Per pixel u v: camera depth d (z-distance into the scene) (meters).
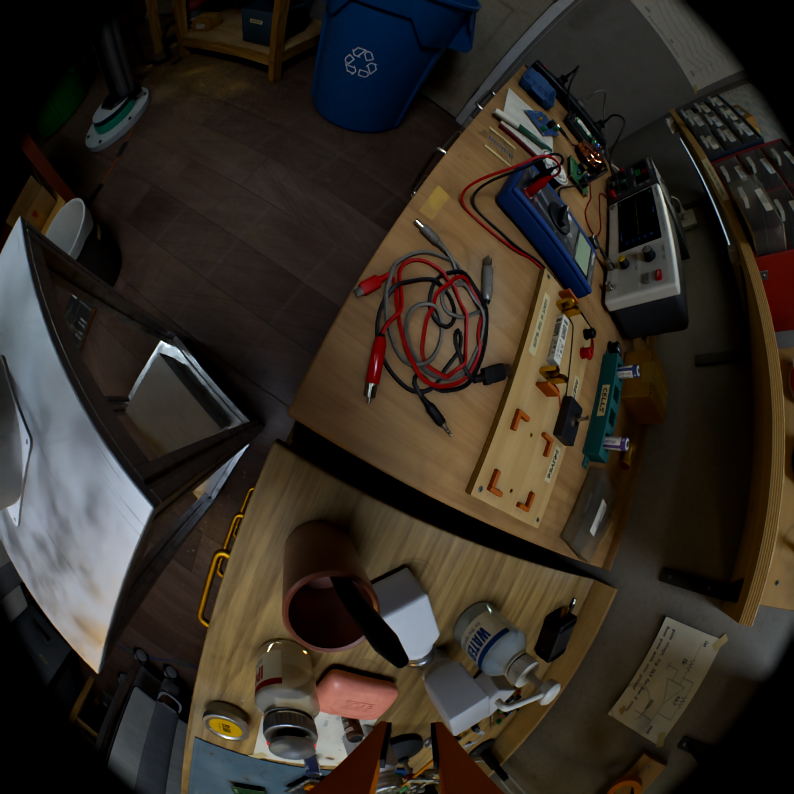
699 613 0.170
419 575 0.245
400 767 0.222
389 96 0.845
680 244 0.372
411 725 0.234
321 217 0.989
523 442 0.282
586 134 0.435
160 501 0.160
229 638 0.169
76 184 0.414
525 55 0.707
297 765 0.164
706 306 0.352
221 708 0.140
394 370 0.242
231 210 0.842
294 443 0.359
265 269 0.907
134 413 0.521
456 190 0.276
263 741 0.156
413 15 0.431
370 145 1.073
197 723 0.125
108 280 0.580
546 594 0.322
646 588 0.292
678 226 0.345
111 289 0.317
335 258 1.011
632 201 0.365
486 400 0.278
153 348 0.729
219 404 0.716
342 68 0.682
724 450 0.249
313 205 0.975
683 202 0.438
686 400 0.366
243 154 0.843
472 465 0.270
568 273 0.311
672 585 0.247
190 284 0.789
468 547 0.267
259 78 0.825
